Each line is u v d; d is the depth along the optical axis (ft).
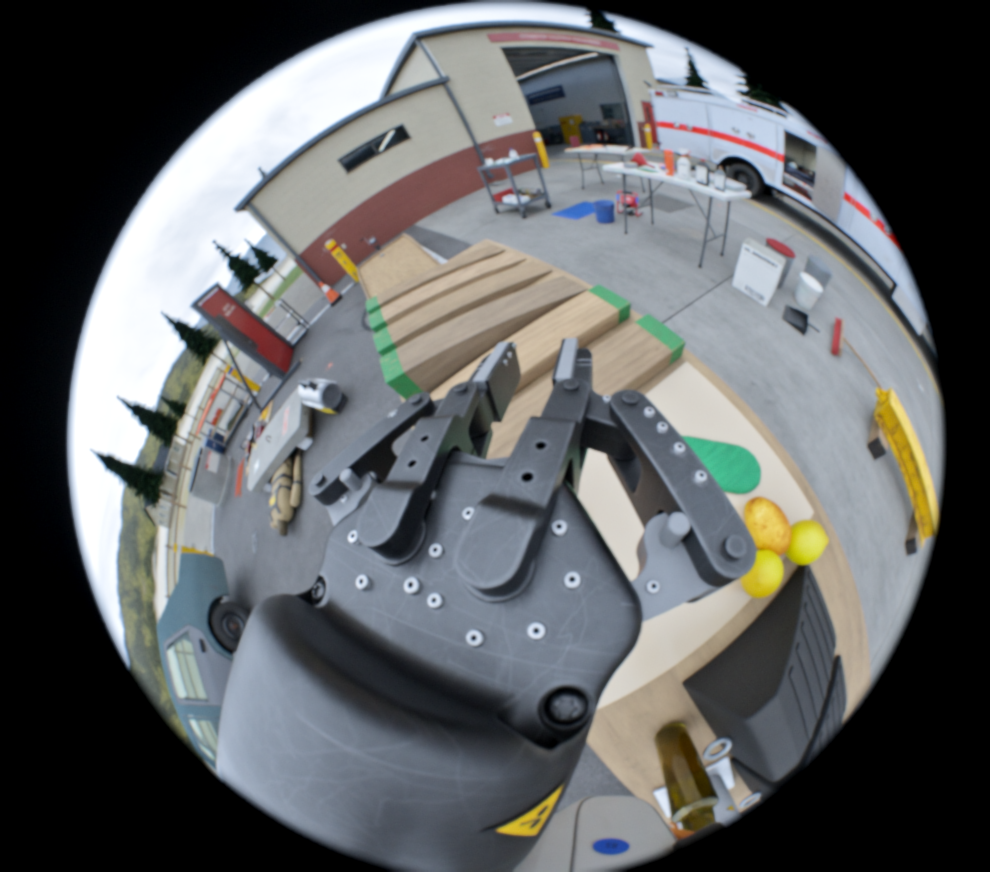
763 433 0.885
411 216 13.897
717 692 0.408
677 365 1.182
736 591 0.696
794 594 0.478
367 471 0.275
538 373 1.392
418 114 7.008
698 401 1.068
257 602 5.328
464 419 0.265
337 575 0.165
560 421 0.202
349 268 11.075
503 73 5.063
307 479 6.256
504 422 1.238
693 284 4.618
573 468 0.219
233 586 6.281
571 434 0.189
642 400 0.221
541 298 1.587
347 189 9.745
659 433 0.190
